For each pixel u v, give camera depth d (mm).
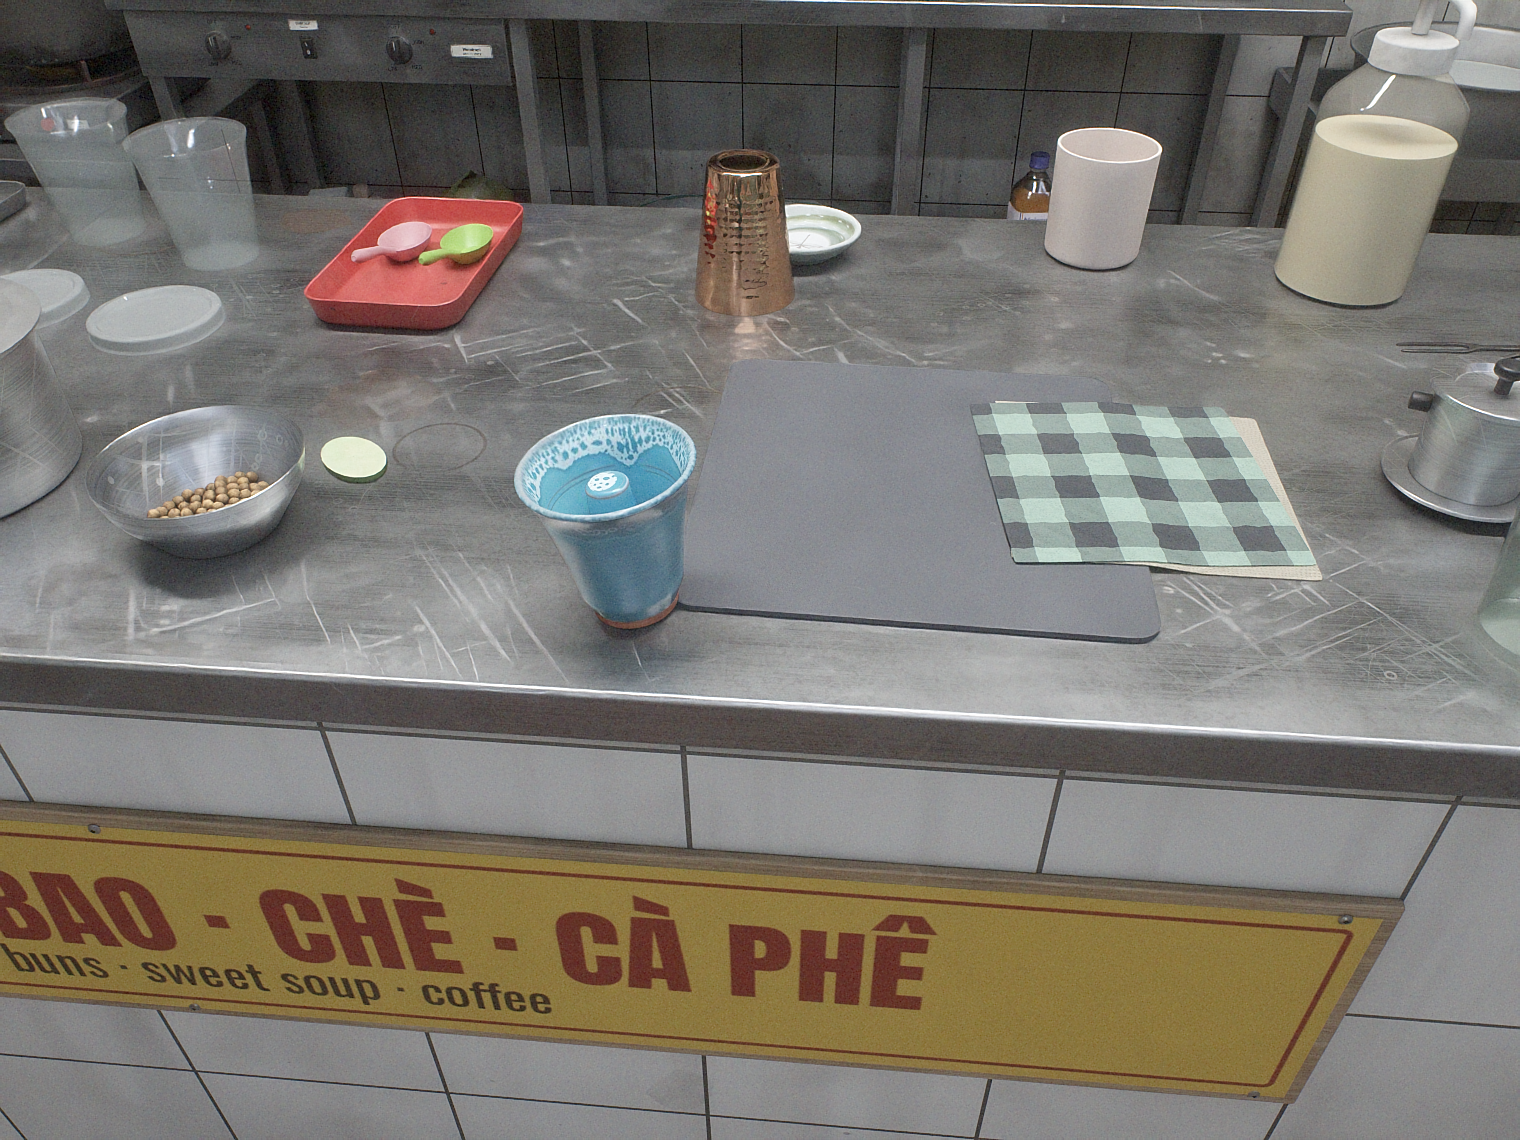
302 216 1046
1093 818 635
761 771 635
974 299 917
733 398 793
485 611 629
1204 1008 724
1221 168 2550
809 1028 778
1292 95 1937
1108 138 960
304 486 720
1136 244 952
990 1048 774
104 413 786
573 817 674
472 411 788
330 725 642
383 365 837
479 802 672
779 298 898
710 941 725
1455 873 637
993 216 2661
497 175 2702
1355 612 627
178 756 670
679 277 948
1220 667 595
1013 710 571
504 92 2582
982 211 2656
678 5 1907
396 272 951
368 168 2719
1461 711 570
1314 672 592
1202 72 2432
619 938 731
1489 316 894
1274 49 2392
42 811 702
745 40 2471
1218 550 666
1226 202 2595
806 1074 832
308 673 592
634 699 580
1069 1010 738
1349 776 570
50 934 787
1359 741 556
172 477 699
